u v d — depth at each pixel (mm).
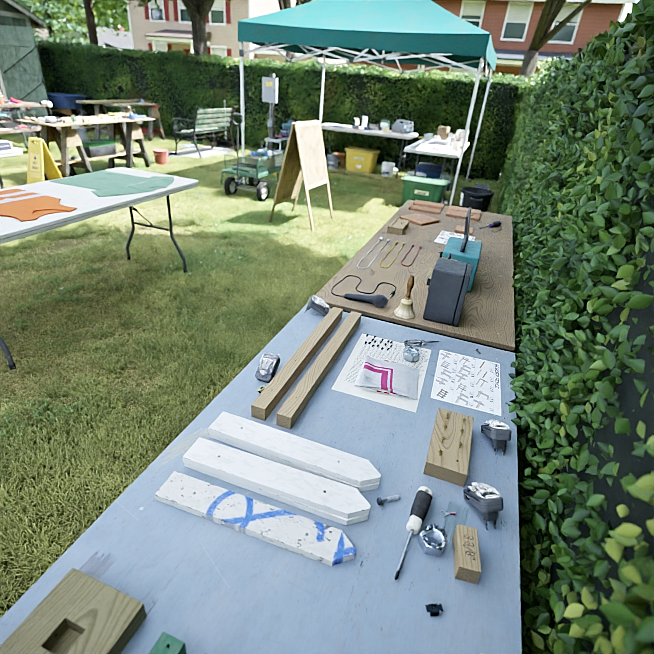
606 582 623
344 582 742
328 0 5733
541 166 1894
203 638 653
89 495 1668
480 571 738
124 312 2915
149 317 2895
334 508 832
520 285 1717
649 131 910
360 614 699
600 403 776
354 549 779
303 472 902
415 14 5272
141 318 2903
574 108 1668
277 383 1146
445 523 858
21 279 3250
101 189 2860
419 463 990
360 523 844
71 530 1535
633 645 486
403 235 2496
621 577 541
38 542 1491
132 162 7091
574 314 1003
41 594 689
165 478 901
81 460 1795
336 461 935
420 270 2038
